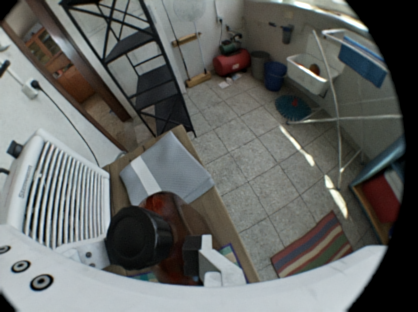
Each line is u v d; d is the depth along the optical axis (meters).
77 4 0.443
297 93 1.253
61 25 0.735
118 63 1.217
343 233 0.578
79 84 2.543
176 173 0.305
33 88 0.366
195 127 1.439
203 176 0.286
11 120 0.280
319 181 0.826
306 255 0.635
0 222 0.100
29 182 0.143
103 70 1.214
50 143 0.204
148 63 1.318
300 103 1.186
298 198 0.839
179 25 1.207
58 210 0.227
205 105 1.554
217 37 1.420
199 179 0.285
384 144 0.469
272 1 0.721
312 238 0.670
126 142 1.644
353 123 0.724
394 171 0.302
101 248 0.067
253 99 1.399
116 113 1.722
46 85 0.486
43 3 0.500
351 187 0.668
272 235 0.793
